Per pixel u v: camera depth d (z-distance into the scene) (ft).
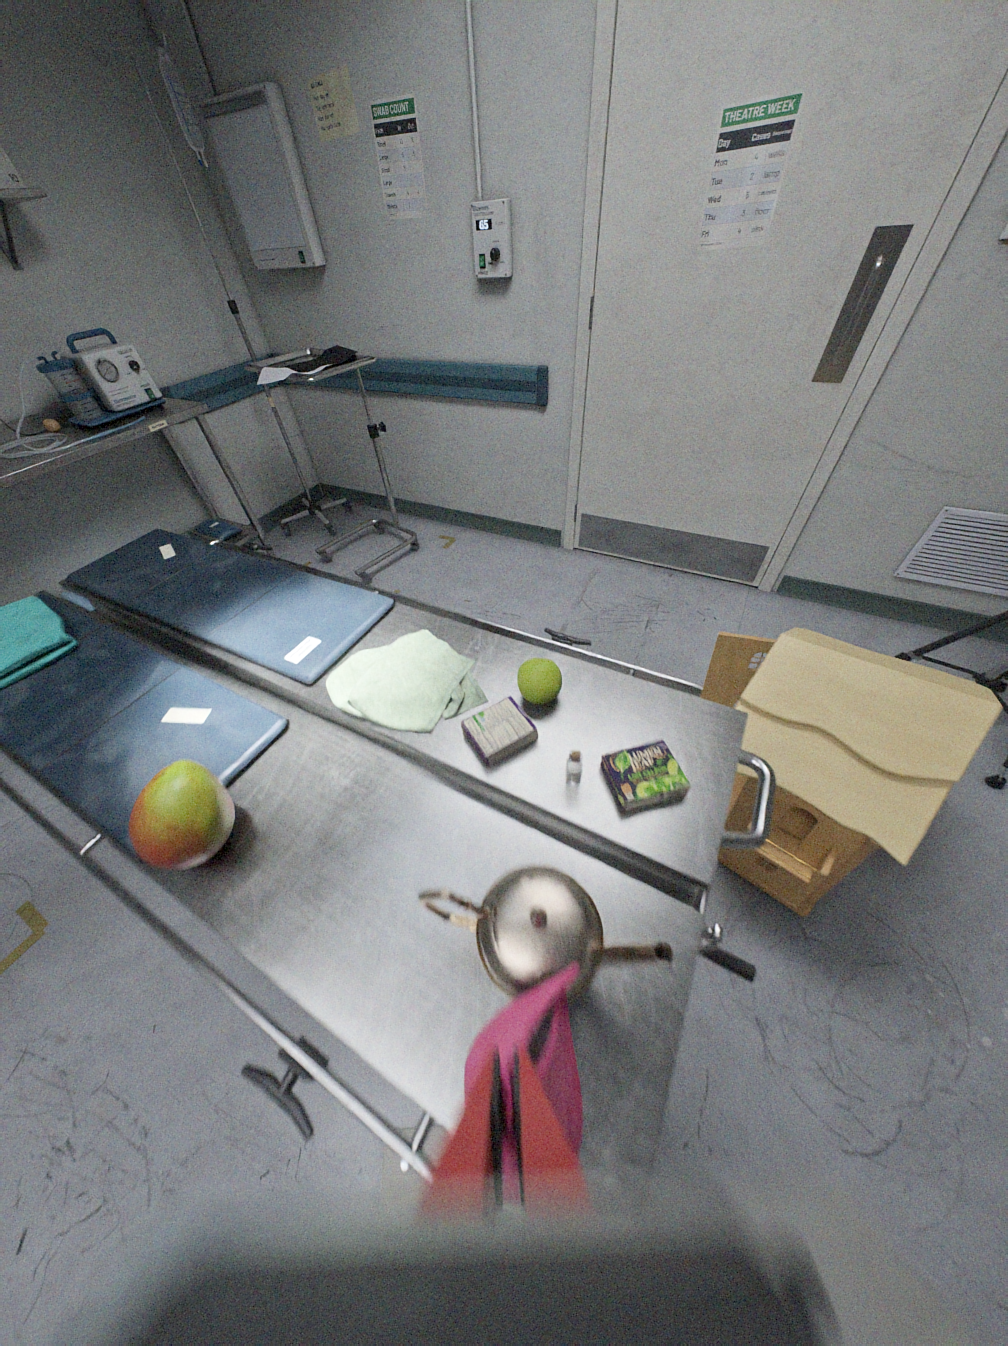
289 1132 3.142
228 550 3.305
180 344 7.044
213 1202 2.942
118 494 6.974
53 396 5.997
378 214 5.886
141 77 5.162
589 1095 1.211
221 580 3.025
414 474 8.665
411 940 1.502
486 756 1.877
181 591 2.969
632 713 2.083
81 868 4.601
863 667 3.021
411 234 5.860
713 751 1.911
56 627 2.610
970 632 4.407
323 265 6.709
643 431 6.142
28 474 5.000
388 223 5.895
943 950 3.576
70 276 5.776
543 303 5.676
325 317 7.283
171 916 4.207
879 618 6.233
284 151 5.704
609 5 3.881
